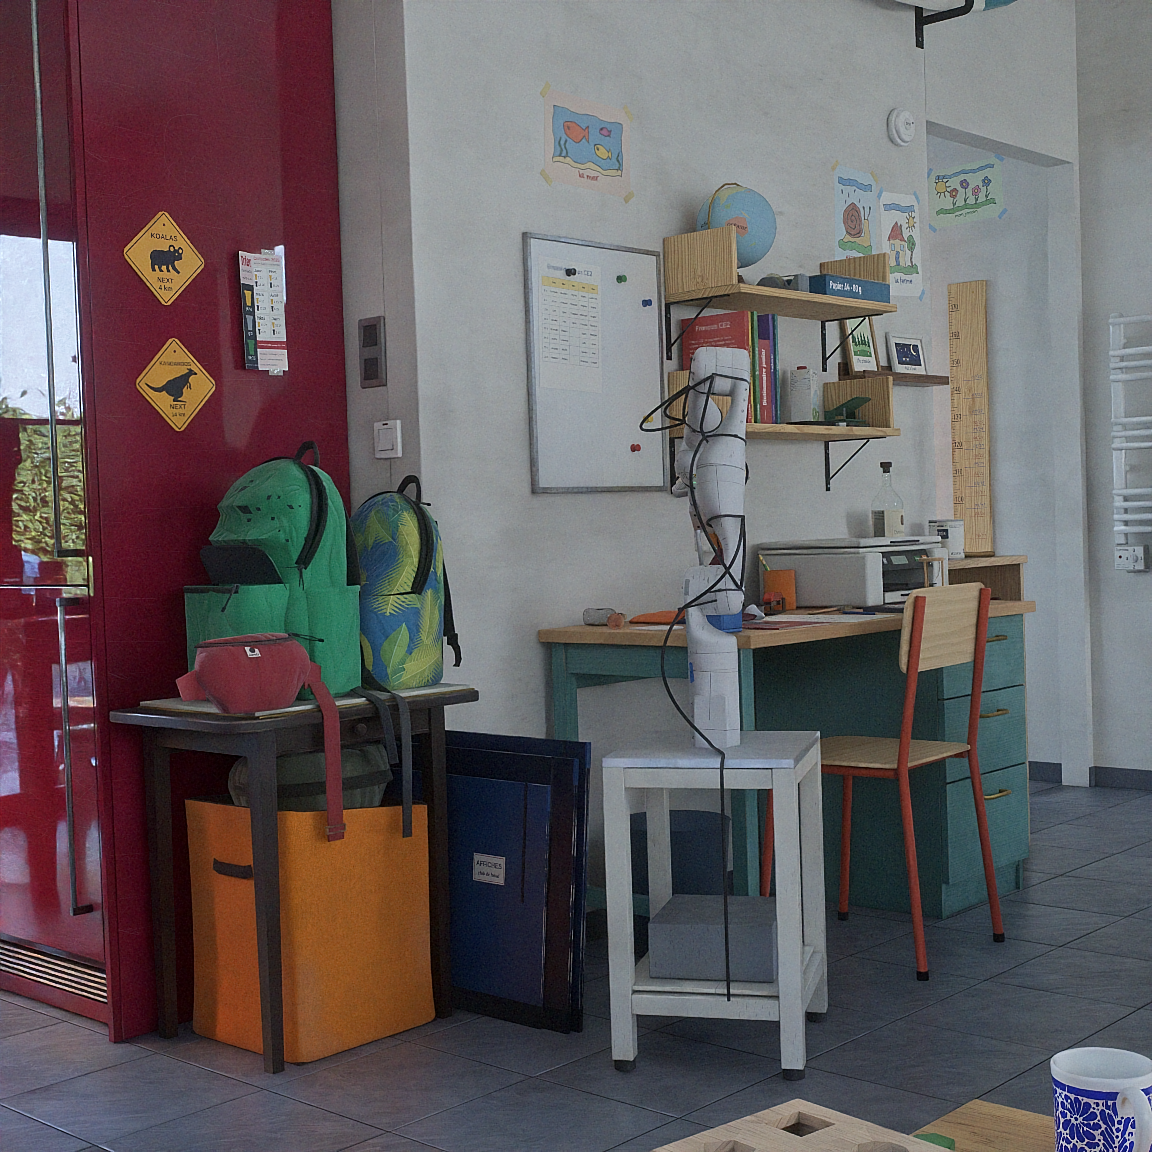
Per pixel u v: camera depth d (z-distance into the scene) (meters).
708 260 3.999
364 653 3.268
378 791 3.246
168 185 3.317
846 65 4.688
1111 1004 3.258
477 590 3.631
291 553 3.135
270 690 2.973
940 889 3.979
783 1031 2.877
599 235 3.925
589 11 3.902
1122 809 5.332
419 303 3.510
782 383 4.460
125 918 3.241
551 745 3.272
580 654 3.703
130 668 3.251
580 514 3.874
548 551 3.795
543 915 3.228
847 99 4.691
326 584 3.173
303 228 3.563
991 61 5.289
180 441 3.336
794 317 4.489
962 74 5.157
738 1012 2.899
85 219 3.182
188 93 3.352
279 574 3.122
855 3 4.722
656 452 4.057
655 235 4.075
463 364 3.603
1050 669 5.893
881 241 4.817
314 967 3.076
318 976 3.084
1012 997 3.327
